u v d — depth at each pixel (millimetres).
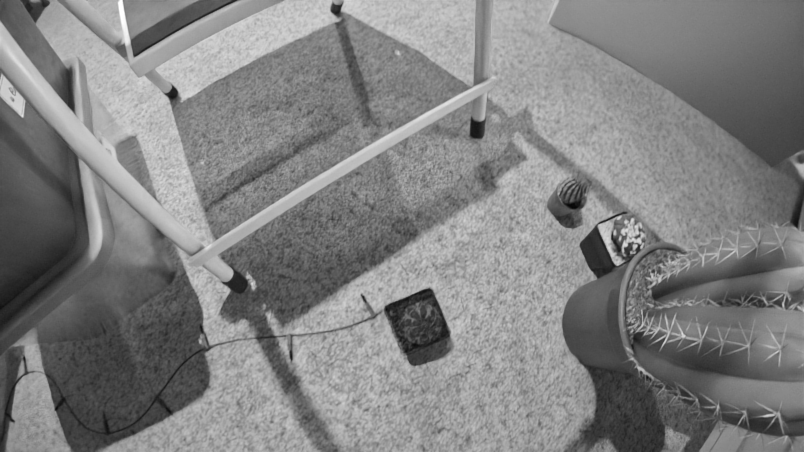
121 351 395
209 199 492
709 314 185
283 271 451
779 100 422
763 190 514
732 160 542
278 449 359
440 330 352
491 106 565
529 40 641
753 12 351
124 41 325
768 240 161
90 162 211
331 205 490
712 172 527
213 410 374
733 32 408
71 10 226
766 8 327
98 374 378
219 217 480
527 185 506
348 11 664
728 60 455
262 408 379
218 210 485
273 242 467
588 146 538
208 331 415
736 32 403
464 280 449
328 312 431
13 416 326
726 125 564
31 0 843
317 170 512
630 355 262
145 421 358
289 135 537
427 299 387
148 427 355
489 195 498
